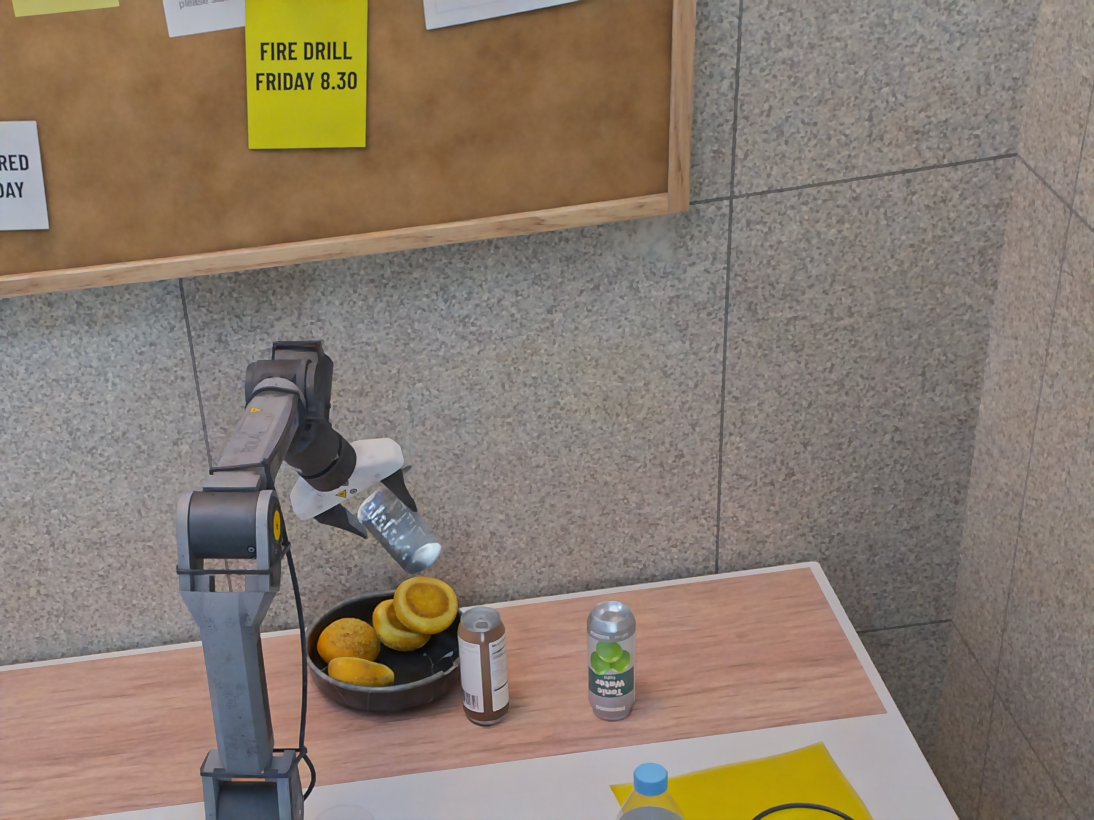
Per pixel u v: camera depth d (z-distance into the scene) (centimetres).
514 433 218.9
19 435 212.9
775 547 232.0
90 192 195.7
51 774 211.1
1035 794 221.2
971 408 223.2
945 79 199.7
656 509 227.0
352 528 207.8
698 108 198.5
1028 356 207.7
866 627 240.7
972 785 241.6
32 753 214.5
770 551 232.3
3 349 206.6
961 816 247.4
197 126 192.8
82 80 189.1
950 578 237.4
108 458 215.7
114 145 193.1
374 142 195.5
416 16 188.6
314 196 198.2
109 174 194.8
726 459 223.9
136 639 230.8
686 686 213.8
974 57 198.7
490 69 192.4
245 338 208.5
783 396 219.6
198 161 194.9
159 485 218.4
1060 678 209.5
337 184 197.7
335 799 203.3
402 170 197.5
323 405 189.2
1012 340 211.5
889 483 228.2
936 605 239.7
